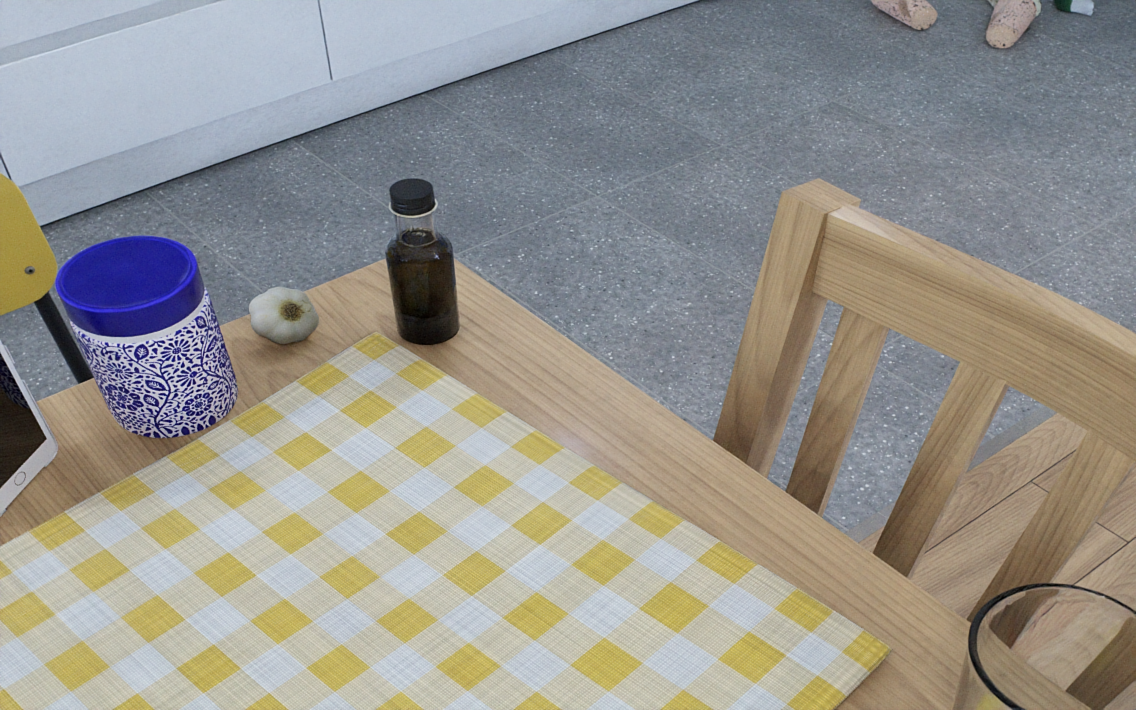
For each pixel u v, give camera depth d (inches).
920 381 74.66
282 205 89.16
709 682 26.39
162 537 29.68
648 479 31.69
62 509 30.95
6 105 76.57
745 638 27.15
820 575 29.30
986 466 69.28
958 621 28.23
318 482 31.06
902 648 27.69
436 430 32.15
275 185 91.15
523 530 29.74
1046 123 97.58
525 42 104.45
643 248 84.94
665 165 92.83
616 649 27.17
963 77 103.24
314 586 28.61
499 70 104.18
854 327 32.30
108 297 29.37
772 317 32.93
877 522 66.21
